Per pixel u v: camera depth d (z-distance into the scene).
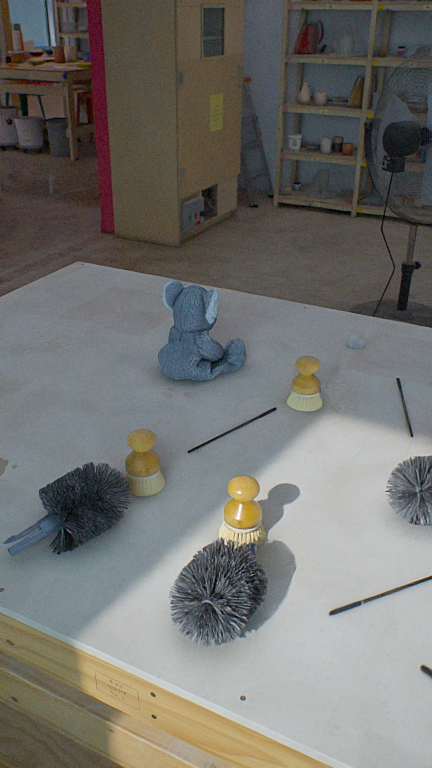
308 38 5.337
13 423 1.331
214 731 0.826
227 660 0.851
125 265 4.595
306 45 5.348
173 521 1.080
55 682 1.070
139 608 0.924
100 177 5.057
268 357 1.588
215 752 0.843
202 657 0.855
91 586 0.958
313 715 0.786
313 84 5.815
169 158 4.688
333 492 1.147
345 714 0.787
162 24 4.322
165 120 4.585
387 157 3.298
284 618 0.910
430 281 4.360
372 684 0.822
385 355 1.601
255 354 1.602
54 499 1.015
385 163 3.289
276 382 1.483
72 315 1.797
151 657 0.855
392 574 0.982
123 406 1.390
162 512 1.100
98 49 4.639
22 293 1.932
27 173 7.093
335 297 4.110
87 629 0.892
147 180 4.838
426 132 3.325
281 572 0.984
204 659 0.852
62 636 0.887
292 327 1.738
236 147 5.366
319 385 1.372
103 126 4.867
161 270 4.512
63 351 1.609
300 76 5.772
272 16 5.740
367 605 0.931
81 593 0.947
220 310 1.832
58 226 5.397
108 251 4.855
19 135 7.955
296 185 6.053
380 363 1.565
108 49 4.562
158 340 1.666
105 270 2.104
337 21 5.528
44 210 5.816
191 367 1.449
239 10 4.928
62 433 1.301
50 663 0.936
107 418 1.349
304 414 1.367
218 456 1.237
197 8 4.438
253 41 5.896
